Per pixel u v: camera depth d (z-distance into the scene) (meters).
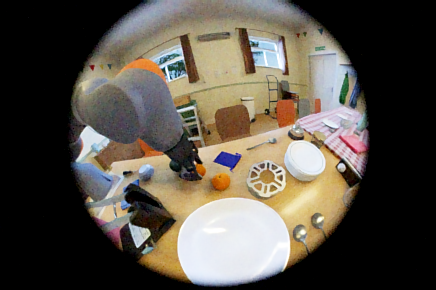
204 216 0.168
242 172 0.292
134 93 0.065
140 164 0.414
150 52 1.179
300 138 0.319
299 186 0.168
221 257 0.066
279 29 0.961
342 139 0.171
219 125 0.895
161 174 0.337
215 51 1.499
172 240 0.102
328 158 0.173
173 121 0.153
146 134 0.119
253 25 1.021
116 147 0.945
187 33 1.113
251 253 0.063
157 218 0.115
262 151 0.352
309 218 0.075
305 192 0.141
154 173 0.344
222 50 1.495
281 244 0.055
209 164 0.357
